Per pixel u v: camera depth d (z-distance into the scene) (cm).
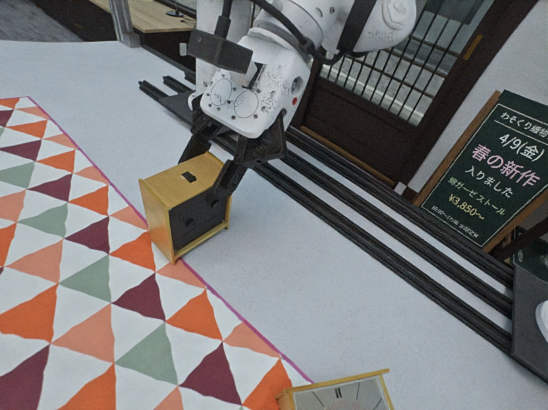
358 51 33.5
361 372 27.8
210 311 29.0
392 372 28.4
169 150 46.6
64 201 34.3
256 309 30.5
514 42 115.7
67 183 36.5
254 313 30.1
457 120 144.9
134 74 64.8
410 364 29.4
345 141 206.6
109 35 221.0
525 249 131.1
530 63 115.7
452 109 142.7
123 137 46.5
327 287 34.5
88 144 43.2
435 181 132.7
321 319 31.3
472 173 122.3
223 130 49.8
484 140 115.5
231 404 23.2
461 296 37.9
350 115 194.4
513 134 108.8
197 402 22.8
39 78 54.3
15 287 25.8
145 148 45.6
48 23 278.3
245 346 27.2
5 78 51.4
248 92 26.5
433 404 26.8
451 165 126.7
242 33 43.7
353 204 45.8
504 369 31.3
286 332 29.3
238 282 32.4
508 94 105.8
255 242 37.1
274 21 24.6
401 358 29.7
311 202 42.2
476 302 37.7
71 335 24.1
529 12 109.6
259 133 26.4
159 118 53.0
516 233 139.5
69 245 30.2
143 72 66.6
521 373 31.4
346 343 29.8
